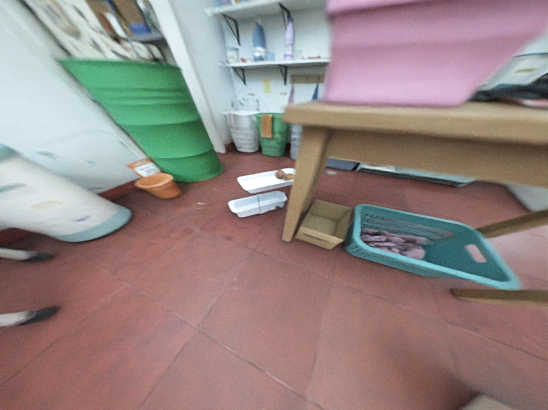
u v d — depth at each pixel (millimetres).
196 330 509
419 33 140
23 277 647
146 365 444
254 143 1835
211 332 504
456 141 192
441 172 230
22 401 392
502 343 487
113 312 548
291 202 446
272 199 1102
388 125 176
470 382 421
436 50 146
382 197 1137
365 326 519
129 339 489
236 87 1597
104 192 1027
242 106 1753
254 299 584
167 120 865
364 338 494
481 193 1187
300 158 294
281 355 462
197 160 1160
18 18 1631
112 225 826
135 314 543
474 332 508
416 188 1242
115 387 411
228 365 445
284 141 1799
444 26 133
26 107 660
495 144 180
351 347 477
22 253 642
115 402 391
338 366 444
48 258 720
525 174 194
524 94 221
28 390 406
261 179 864
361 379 424
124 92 710
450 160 212
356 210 702
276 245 785
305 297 590
